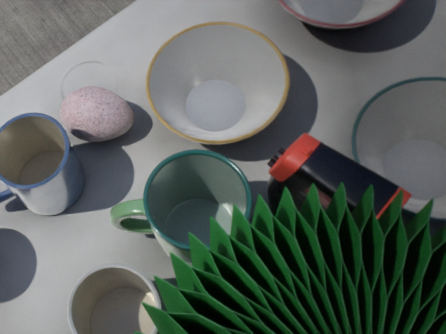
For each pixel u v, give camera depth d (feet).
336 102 2.109
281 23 2.272
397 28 2.152
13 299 2.141
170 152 2.195
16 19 5.613
